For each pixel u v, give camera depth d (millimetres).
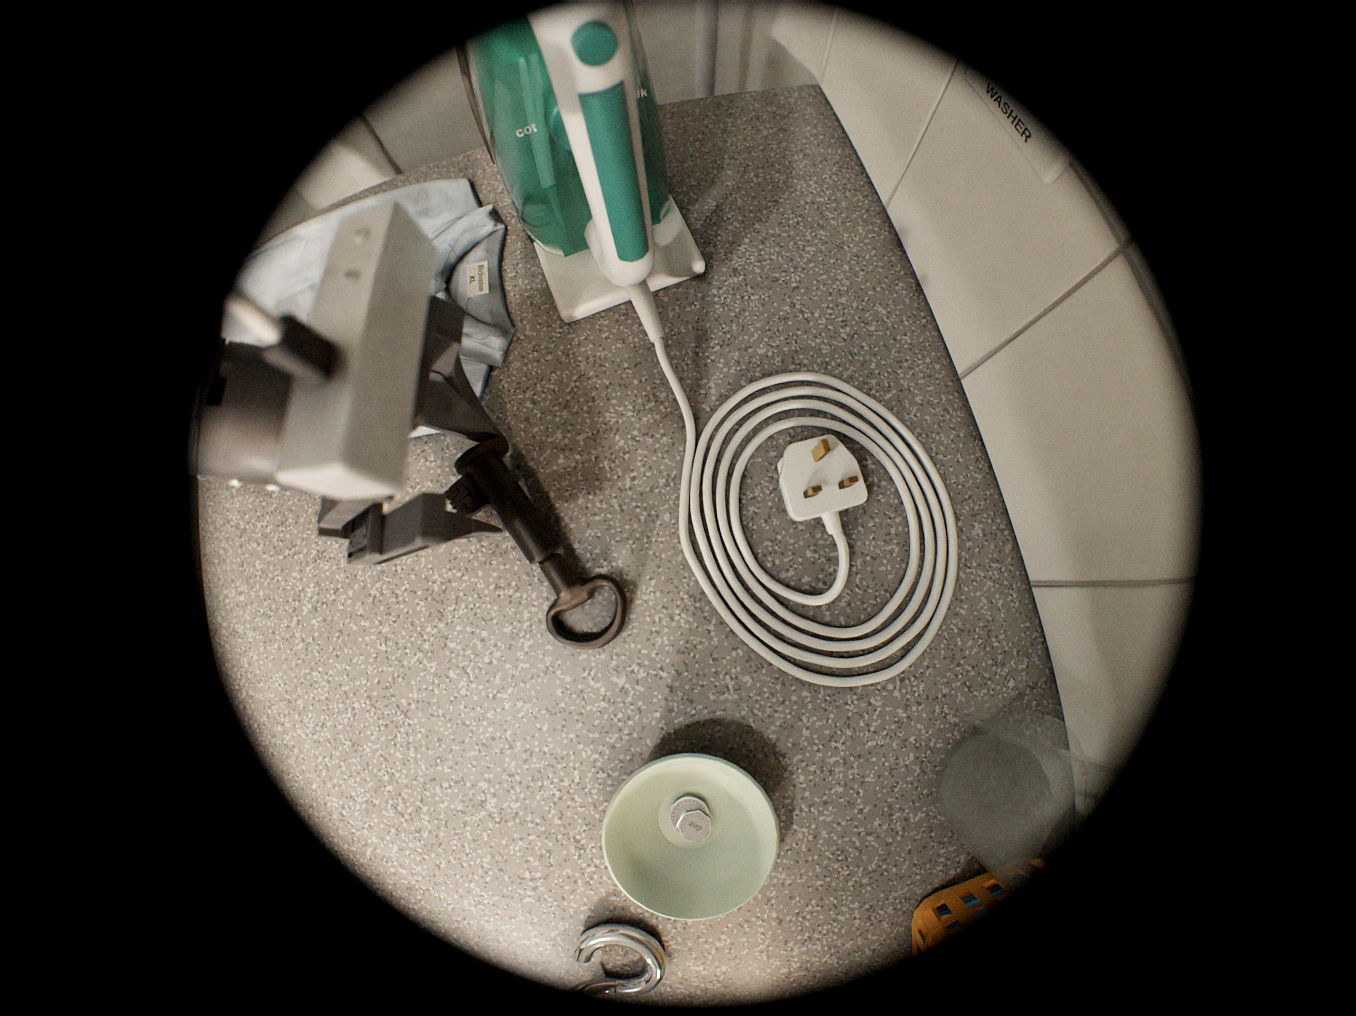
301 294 314
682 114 353
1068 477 231
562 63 138
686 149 346
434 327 177
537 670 276
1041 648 277
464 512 274
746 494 295
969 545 289
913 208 299
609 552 289
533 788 263
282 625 279
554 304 320
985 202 233
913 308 320
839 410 299
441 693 273
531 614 282
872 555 288
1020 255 222
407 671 275
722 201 336
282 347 91
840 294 321
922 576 282
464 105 570
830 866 254
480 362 307
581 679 275
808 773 265
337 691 272
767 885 252
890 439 298
